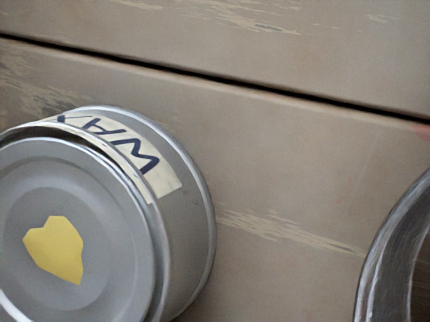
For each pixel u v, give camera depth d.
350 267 0.319
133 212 0.302
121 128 0.322
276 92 0.322
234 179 0.330
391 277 0.285
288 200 0.323
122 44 0.338
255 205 0.329
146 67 0.339
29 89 0.359
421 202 0.270
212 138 0.330
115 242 0.311
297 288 0.329
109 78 0.343
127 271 0.311
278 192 0.324
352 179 0.312
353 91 0.305
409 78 0.296
